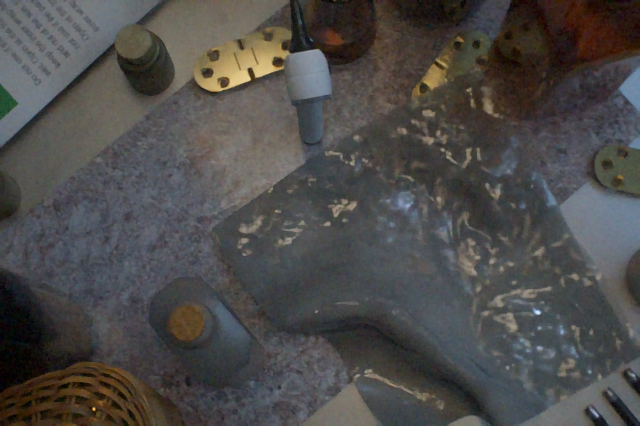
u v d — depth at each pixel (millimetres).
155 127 749
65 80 743
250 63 747
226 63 747
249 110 750
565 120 746
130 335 725
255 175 742
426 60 754
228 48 749
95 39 745
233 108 750
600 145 743
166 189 741
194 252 734
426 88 751
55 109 754
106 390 522
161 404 609
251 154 745
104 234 737
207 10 764
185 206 739
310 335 724
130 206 740
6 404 522
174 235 736
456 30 758
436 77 744
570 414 716
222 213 738
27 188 745
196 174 743
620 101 748
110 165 745
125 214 739
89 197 741
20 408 517
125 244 736
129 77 717
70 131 751
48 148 749
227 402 717
